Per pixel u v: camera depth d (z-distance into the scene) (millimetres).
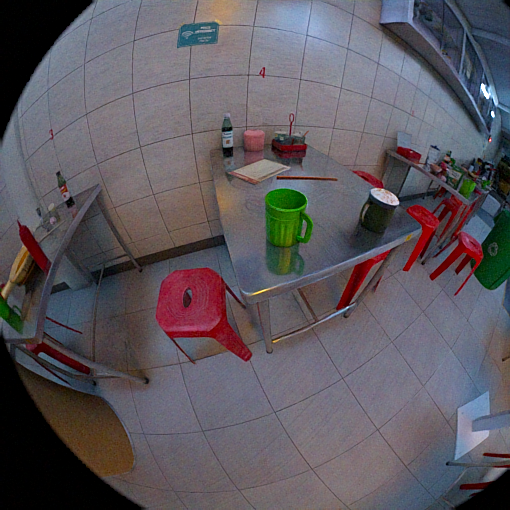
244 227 419
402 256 1484
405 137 1460
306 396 673
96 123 366
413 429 464
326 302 1101
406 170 1848
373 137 1305
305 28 532
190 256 1220
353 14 484
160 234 1008
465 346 821
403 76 941
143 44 254
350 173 756
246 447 420
